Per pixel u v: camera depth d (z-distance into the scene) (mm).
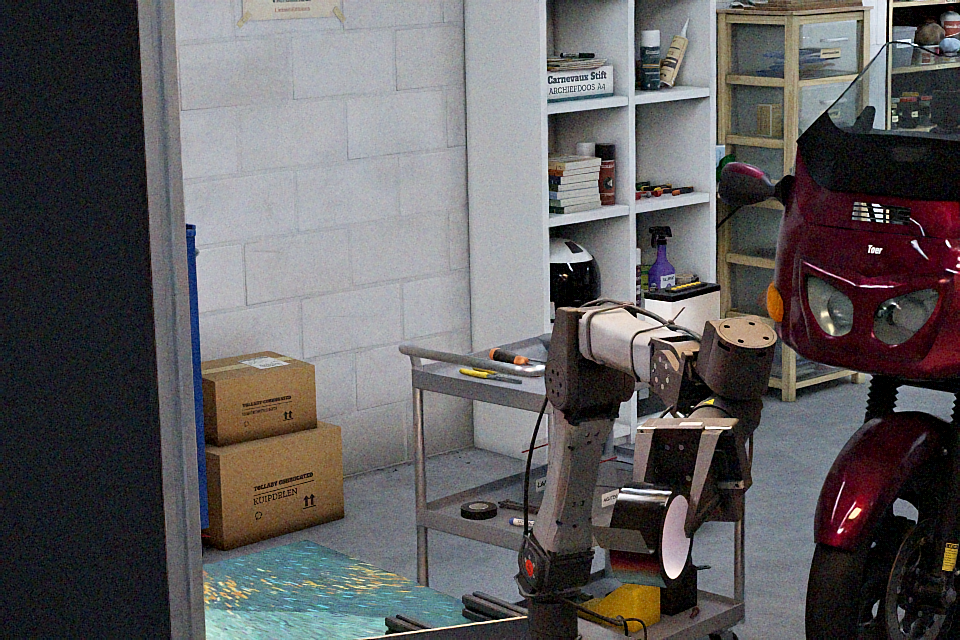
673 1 6911
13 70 1511
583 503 2410
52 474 1555
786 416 7142
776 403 7328
